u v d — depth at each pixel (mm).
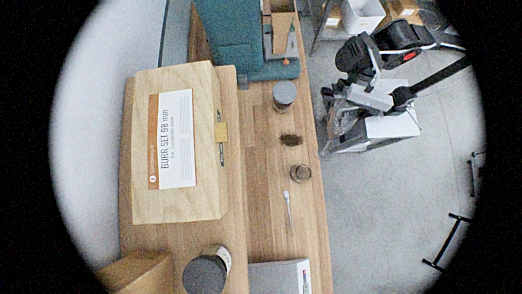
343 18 1495
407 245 1429
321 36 1506
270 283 681
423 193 1512
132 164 307
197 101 329
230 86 418
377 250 1426
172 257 349
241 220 364
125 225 359
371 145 1368
